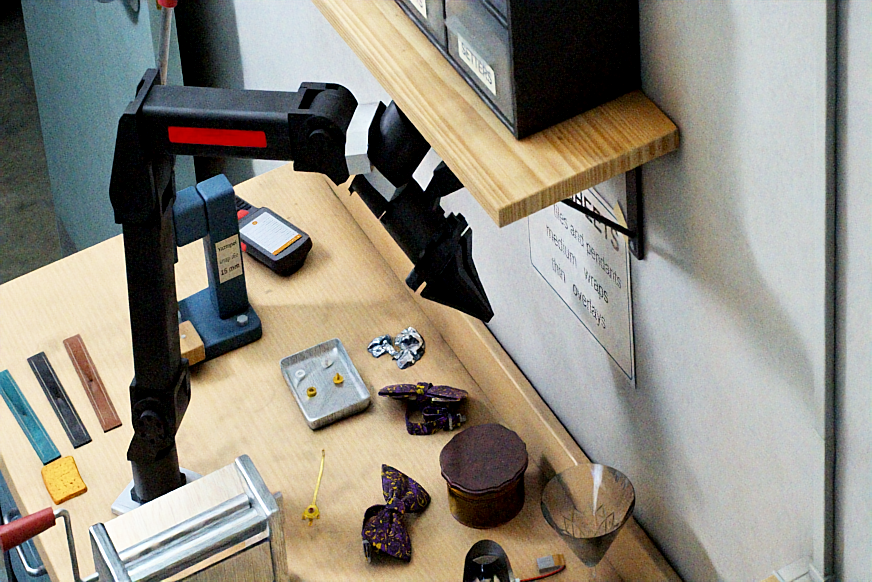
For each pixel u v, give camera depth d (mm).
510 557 2801
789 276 2230
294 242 3274
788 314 2251
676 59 2337
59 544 2900
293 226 3302
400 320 3169
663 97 2385
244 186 3448
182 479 2937
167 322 2798
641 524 2713
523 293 2877
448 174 2595
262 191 3434
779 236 2229
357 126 2614
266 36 3605
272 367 3121
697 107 2321
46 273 3334
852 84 2036
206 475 2742
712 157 2317
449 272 2643
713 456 2486
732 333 2372
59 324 3241
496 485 2813
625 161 2344
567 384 2817
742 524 2461
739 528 2470
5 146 5483
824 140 2079
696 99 2318
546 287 2803
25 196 5317
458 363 3087
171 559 2654
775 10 2129
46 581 3156
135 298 2783
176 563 2670
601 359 2702
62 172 4580
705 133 2318
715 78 2270
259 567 2694
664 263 2481
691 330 2460
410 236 2628
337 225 3350
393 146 2594
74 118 4352
